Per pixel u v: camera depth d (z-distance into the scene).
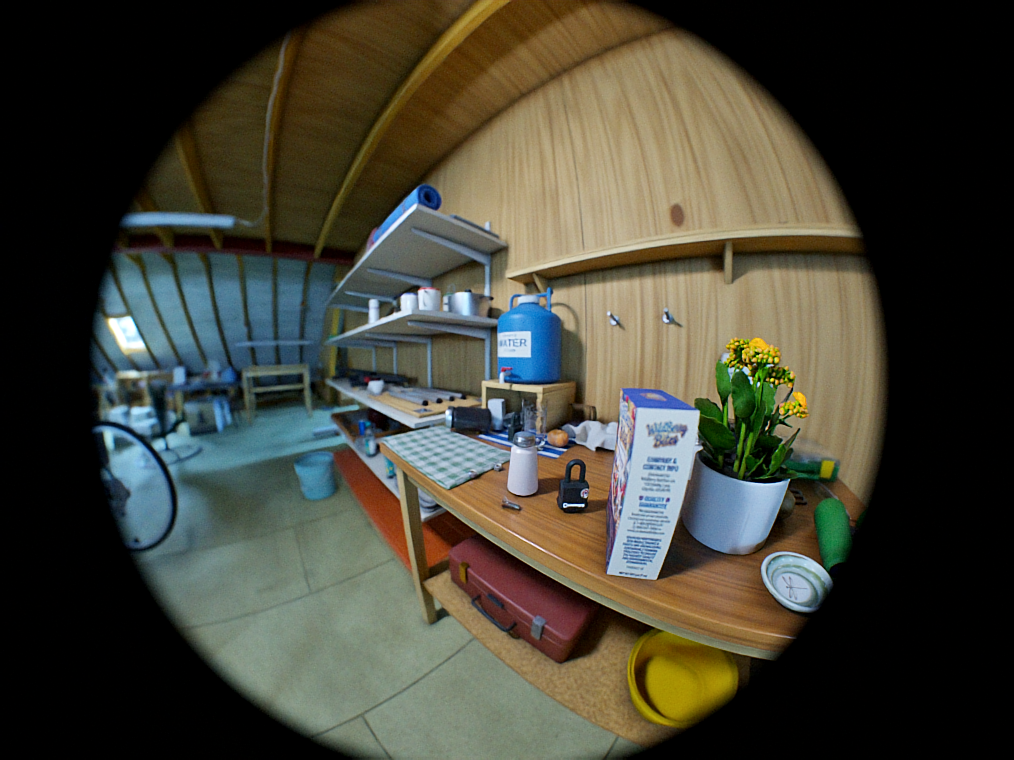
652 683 0.277
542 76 0.736
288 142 0.932
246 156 0.889
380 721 0.307
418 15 0.390
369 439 1.317
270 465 1.846
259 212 1.540
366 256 1.075
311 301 4.277
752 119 0.300
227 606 0.495
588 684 0.322
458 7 0.372
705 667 0.249
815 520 0.152
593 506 0.353
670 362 0.655
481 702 0.411
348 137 1.052
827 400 0.322
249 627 0.461
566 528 0.307
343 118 0.894
